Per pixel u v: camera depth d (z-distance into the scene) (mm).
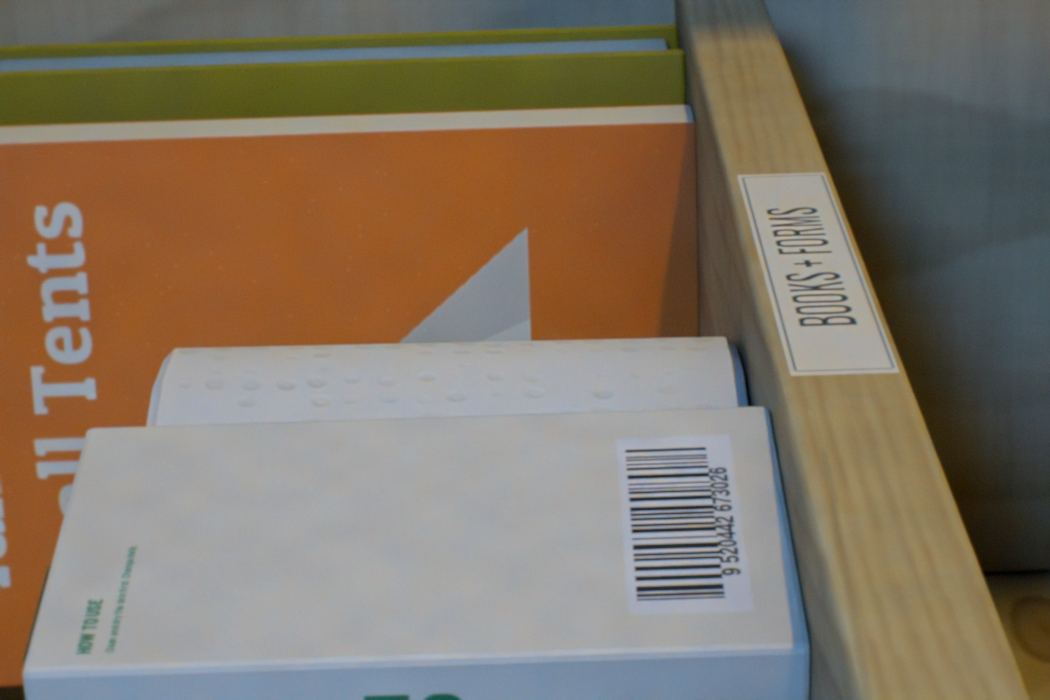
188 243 636
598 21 775
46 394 646
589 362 489
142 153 629
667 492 419
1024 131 785
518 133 628
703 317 622
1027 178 789
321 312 641
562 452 431
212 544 410
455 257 637
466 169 631
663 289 639
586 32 692
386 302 640
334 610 394
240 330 642
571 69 664
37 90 665
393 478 425
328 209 633
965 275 798
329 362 493
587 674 383
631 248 636
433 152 629
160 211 633
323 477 426
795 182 524
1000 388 809
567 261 637
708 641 384
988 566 827
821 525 375
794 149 548
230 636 389
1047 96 782
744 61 616
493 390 481
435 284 639
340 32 775
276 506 419
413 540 409
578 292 639
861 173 789
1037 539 824
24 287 639
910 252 796
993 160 787
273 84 665
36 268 637
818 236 492
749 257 486
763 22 651
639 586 396
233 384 485
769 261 479
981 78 780
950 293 800
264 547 409
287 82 665
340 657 383
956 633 341
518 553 405
